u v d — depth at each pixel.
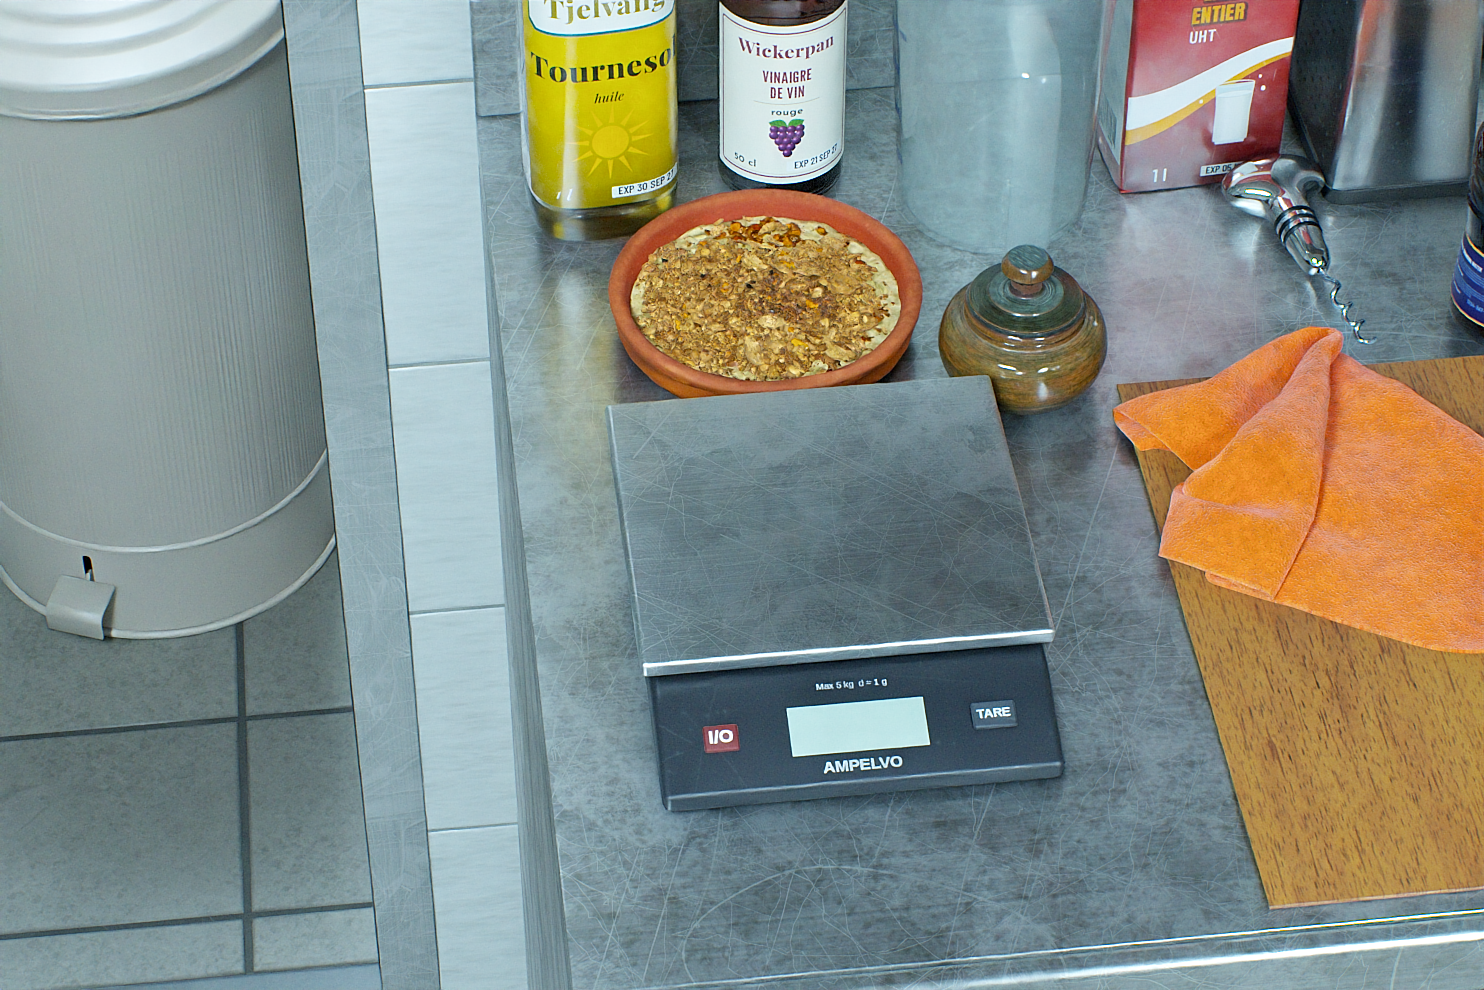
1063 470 1.804
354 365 2.142
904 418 1.769
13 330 2.788
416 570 2.265
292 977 2.729
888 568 1.694
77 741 2.904
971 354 1.807
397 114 2.025
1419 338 1.877
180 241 2.726
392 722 2.350
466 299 2.122
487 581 2.278
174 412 2.831
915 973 1.573
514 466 1.808
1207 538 1.743
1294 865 1.614
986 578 1.689
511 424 1.829
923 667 1.665
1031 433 1.824
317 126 2.021
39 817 2.845
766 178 1.938
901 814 1.640
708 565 1.695
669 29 1.853
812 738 1.645
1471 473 1.776
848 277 1.876
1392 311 1.892
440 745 2.374
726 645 1.658
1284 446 1.765
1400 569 1.742
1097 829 1.633
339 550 2.241
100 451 2.850
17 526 2.959
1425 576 1.739
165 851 2.820
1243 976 1.588
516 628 2.027
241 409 2.864
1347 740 1.668
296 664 2.965
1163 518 1.775
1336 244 1.932
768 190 1.918
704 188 1.966
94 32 2.623
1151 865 1.618
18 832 2.834
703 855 1.622
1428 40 1.896
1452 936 1.589
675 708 1.650
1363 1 1.880
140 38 2.625
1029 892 1.607
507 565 2.120
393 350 2.141
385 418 2.173
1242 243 1.932
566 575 1.751
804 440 1.758
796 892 1.607
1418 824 1.631
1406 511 1.767
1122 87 1.922
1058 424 1.829
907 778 1.638
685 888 1.608
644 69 1.857
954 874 1.614
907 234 1.938
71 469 2.870
